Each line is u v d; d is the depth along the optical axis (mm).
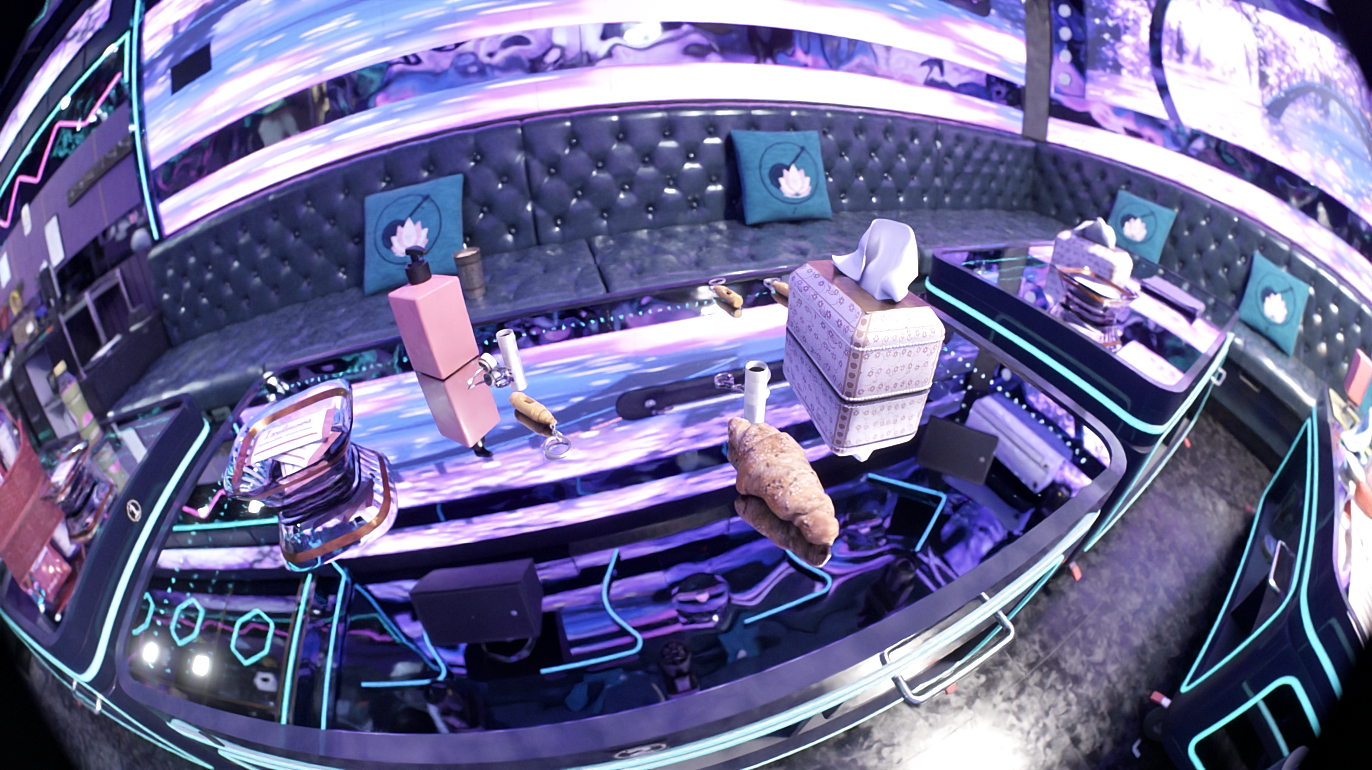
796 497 336
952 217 2101
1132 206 1637
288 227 1368
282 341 1165
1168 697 373
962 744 516
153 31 573
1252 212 922
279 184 1376
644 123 1677
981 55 2012
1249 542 454
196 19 720
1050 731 467
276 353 1064
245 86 1068
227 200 1280
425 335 530
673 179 1833
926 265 1582
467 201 1605
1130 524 827
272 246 1364
